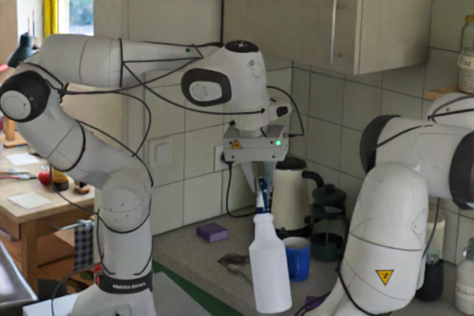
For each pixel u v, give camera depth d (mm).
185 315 1904
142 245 1779
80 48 1620
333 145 2488
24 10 4137
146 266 1797
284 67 2566
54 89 1613
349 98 2417
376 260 1078
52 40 1640
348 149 2441
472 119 1213
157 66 1719
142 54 1685
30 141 1725
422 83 2205
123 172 1767
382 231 1078
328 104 2486
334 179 2500
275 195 2302
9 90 1614
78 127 1754
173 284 2059
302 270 2042
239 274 2079
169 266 2172
